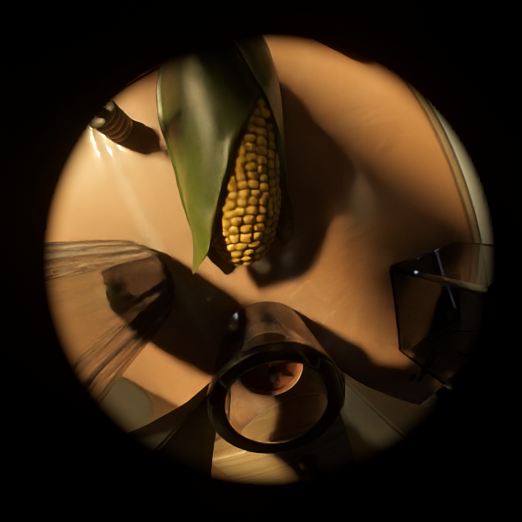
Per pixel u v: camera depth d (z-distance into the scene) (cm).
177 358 13.7
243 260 9.6
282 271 13.8
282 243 12.7
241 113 7.0
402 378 16.3
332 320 14.7
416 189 14.3
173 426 6.3
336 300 14.5
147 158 11.9
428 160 14.1
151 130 11.7
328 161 13.3
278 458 12.2
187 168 8.0
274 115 7.6
